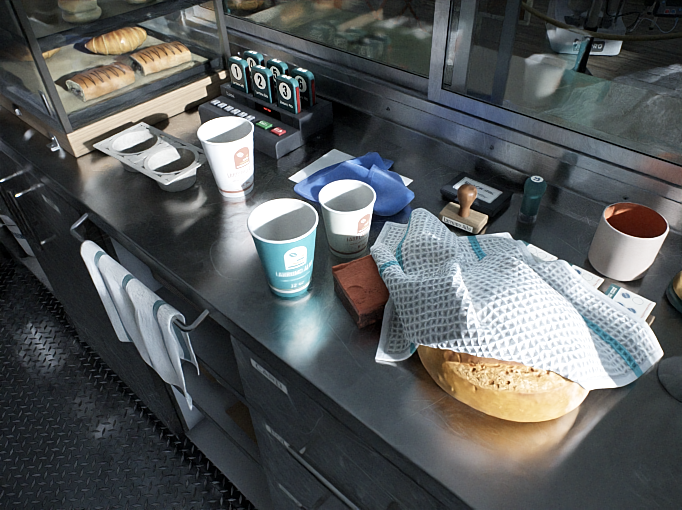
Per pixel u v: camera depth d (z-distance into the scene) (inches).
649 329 24.95
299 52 43.49
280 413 29.58
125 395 66.66
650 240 26.33
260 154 39.39
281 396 28.02
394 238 31.55
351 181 30.08
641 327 24.86
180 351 34.11
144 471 59.19
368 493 26.60
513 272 23.00
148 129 38.98
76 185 36.99
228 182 34.41
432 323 22.34
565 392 21.00
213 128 34.63
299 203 27.55
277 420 30.61
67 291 57.97
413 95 37.51
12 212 46.95
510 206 33.81
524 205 31.80
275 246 25.38
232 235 32.41
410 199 33.56
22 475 59.23
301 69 39.37
